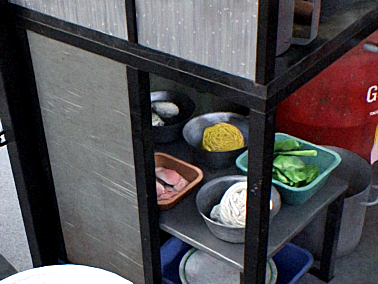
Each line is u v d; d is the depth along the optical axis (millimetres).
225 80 879
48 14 1092
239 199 1107
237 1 802
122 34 983
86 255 1421
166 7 892
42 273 1010
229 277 1374
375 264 1371
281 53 880
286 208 1185
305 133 1486
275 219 1168
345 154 1410
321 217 1328
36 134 1314
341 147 1478
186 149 1363
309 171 1211
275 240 1128
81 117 1177
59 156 1299
